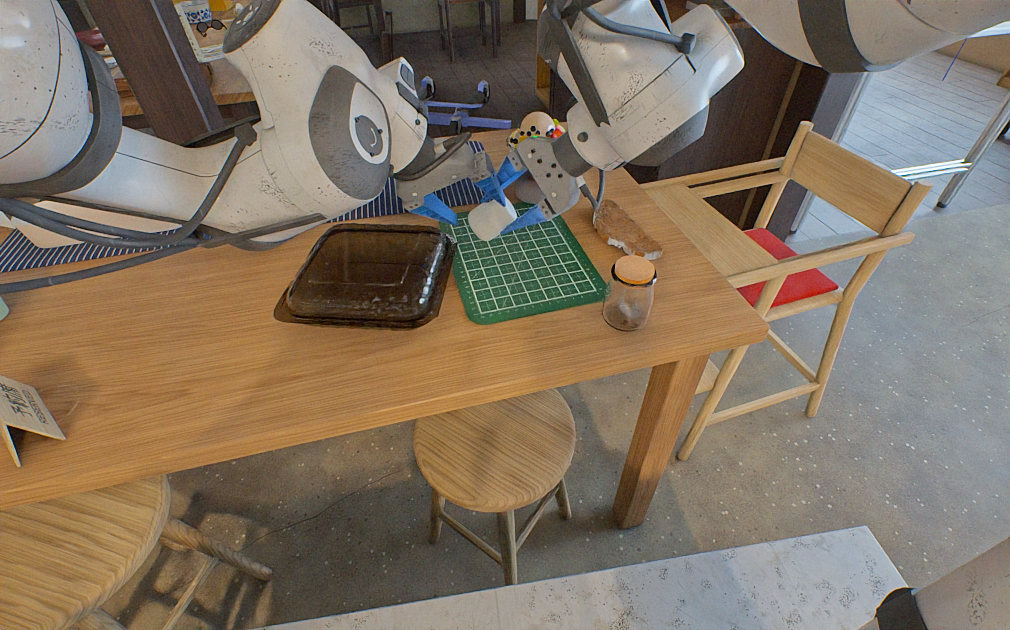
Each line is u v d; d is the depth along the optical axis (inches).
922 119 115.30
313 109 14.39
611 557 44.57
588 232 33.45
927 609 9.19
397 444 53.60
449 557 44.82
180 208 14.72
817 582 23.22
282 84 14.44
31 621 26.41
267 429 22.26
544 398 36.69
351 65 16.34
